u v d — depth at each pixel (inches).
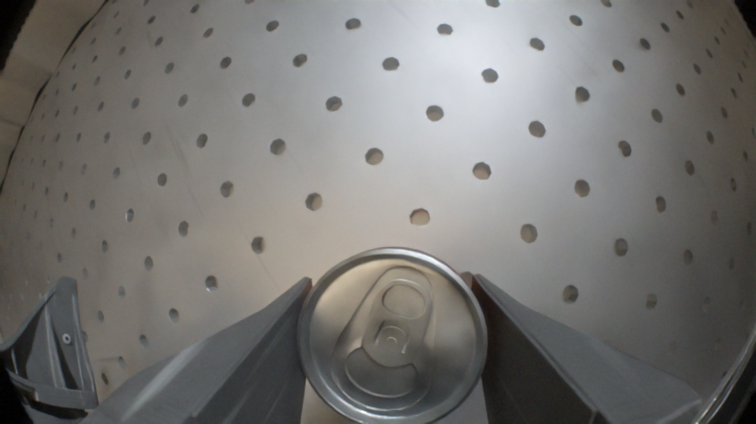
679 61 7.49
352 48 8.79
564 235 7.56
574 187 8.09
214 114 9.14
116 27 10.76
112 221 9.33
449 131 8.19
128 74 10.29
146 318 8.75
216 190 8.83
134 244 9.08
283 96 8.88
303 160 8.58
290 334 3.24
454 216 7.95
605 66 7.84
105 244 9.53
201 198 8.88
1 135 9.65
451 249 7.88
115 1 11.50
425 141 8.24
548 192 7.72
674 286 6.93
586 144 7.71
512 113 8.04
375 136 8.41
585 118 7.78
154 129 9.45
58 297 4.83
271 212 8.54
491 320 3.33
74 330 4.93
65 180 10.08
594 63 7.89
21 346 2.99
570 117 7.83
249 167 8.77
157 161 9.27
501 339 3.02
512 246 7.70
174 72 9.63
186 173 9.05
